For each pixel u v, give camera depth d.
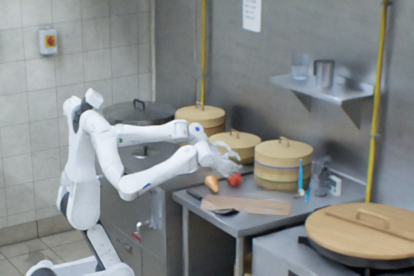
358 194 4.130
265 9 4.524
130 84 5.710
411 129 3.782
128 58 5.639
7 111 5.369
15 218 5.644
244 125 4.912
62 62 5.431
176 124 4.254
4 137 5.417
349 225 3.637
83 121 3.901
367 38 3.907
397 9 3.713
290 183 4.179
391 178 3.954
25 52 5.295
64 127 5.589
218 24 4.936
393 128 3.878
